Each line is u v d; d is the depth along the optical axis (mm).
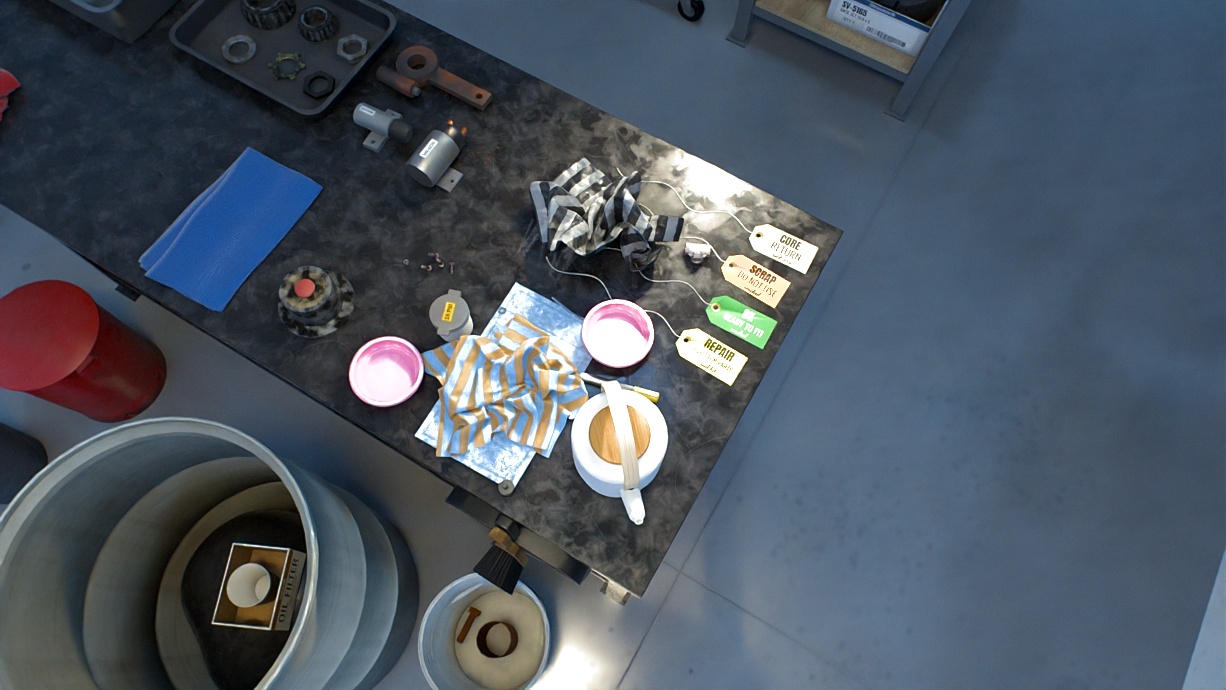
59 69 1548
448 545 2210
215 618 1569
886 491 2272
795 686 2089
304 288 1313
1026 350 2428
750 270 1405
